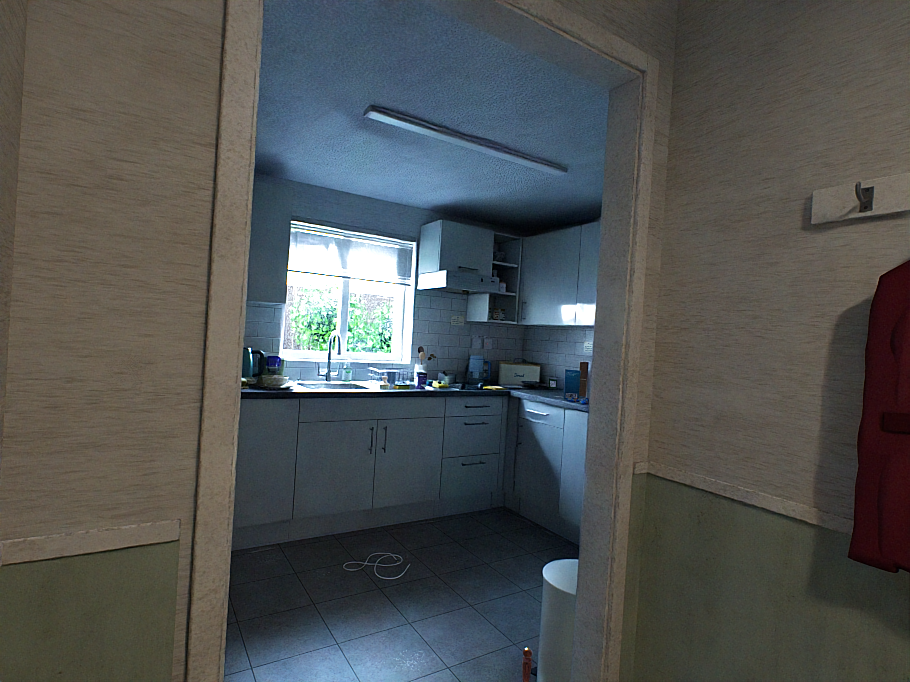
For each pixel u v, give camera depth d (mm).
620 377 1349
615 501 1352
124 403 751
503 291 4083
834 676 1025
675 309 1373
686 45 1385
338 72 1924
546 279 3822
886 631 958
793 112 1144
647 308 1398
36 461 699
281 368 3206
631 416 1356
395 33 1651
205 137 795
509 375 4106
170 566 792
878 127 1008
